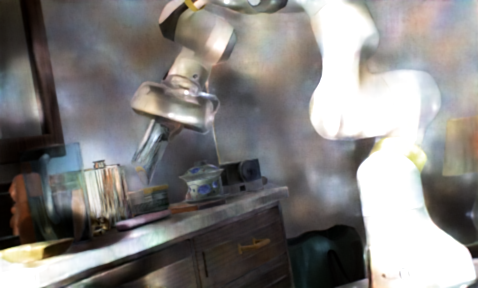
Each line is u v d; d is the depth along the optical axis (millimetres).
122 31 2995
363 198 1858
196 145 3388
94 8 2849
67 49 2664
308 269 2891
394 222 1819
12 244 1745
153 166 2361
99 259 1557
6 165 2309
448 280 1753
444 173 3111
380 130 1845
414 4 3313
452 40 3279
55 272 1432
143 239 1710
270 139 3490
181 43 2371
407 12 3321
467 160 3030
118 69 2929
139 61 3072
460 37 3271
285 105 3468
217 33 2353
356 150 3396
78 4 2763
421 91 1857
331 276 2951
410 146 1836
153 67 3162
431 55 3303
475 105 3265
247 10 2193
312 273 2896
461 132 3053
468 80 3268
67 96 2624
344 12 1885
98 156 2729
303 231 3467
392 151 1842
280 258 2432
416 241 1790
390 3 3338
